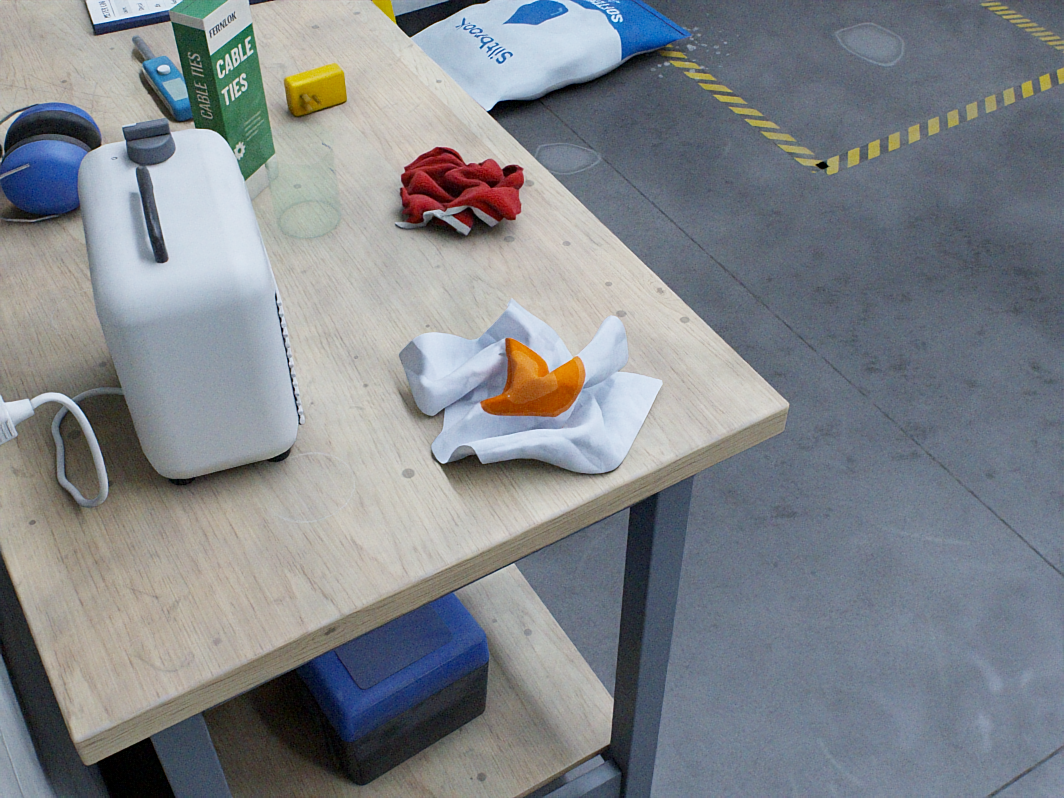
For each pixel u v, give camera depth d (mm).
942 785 1832
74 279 1246
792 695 1937
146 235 936
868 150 2957
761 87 3150
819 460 2276
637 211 2795
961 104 3094
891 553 2128
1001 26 3358
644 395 1117
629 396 1115
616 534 2158
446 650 1499
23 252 1276
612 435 1079
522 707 1647
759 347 2485
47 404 1125
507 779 1575
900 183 2865
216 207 961
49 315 1208
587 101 3108
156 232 901
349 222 1309
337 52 1547
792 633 2016
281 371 994
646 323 1198
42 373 1153
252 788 1568
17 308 1216
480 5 3184
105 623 961
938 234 2735
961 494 2219
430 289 1234
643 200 2823
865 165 2915
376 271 1253
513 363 1063
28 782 817
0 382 1144
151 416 975
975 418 2348
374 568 997
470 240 1287
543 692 1662
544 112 3074
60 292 1232
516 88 3003
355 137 1418
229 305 922
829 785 1833
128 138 992
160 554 1007
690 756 1866
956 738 1885
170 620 963
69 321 1202
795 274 2641
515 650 1708
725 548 2137
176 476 1031
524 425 1081
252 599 976
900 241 2718
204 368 954
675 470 1090
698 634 2016
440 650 1498
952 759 1861
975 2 3449
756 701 1930
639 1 3327
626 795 1629
